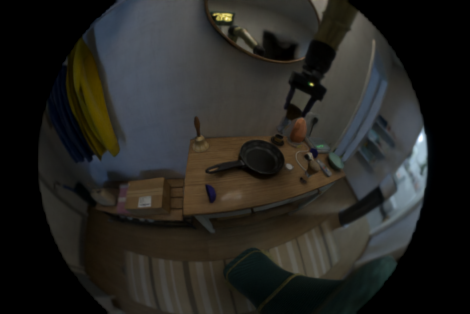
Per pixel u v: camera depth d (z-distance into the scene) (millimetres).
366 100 650
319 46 108
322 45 101
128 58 178
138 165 622
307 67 174
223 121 534
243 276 440
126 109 340
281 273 332
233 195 370
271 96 465
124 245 573
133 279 337
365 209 566
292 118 308
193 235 868
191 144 532
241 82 400
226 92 426
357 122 957
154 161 632
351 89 391
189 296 416
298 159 519
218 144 544
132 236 686
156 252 663
